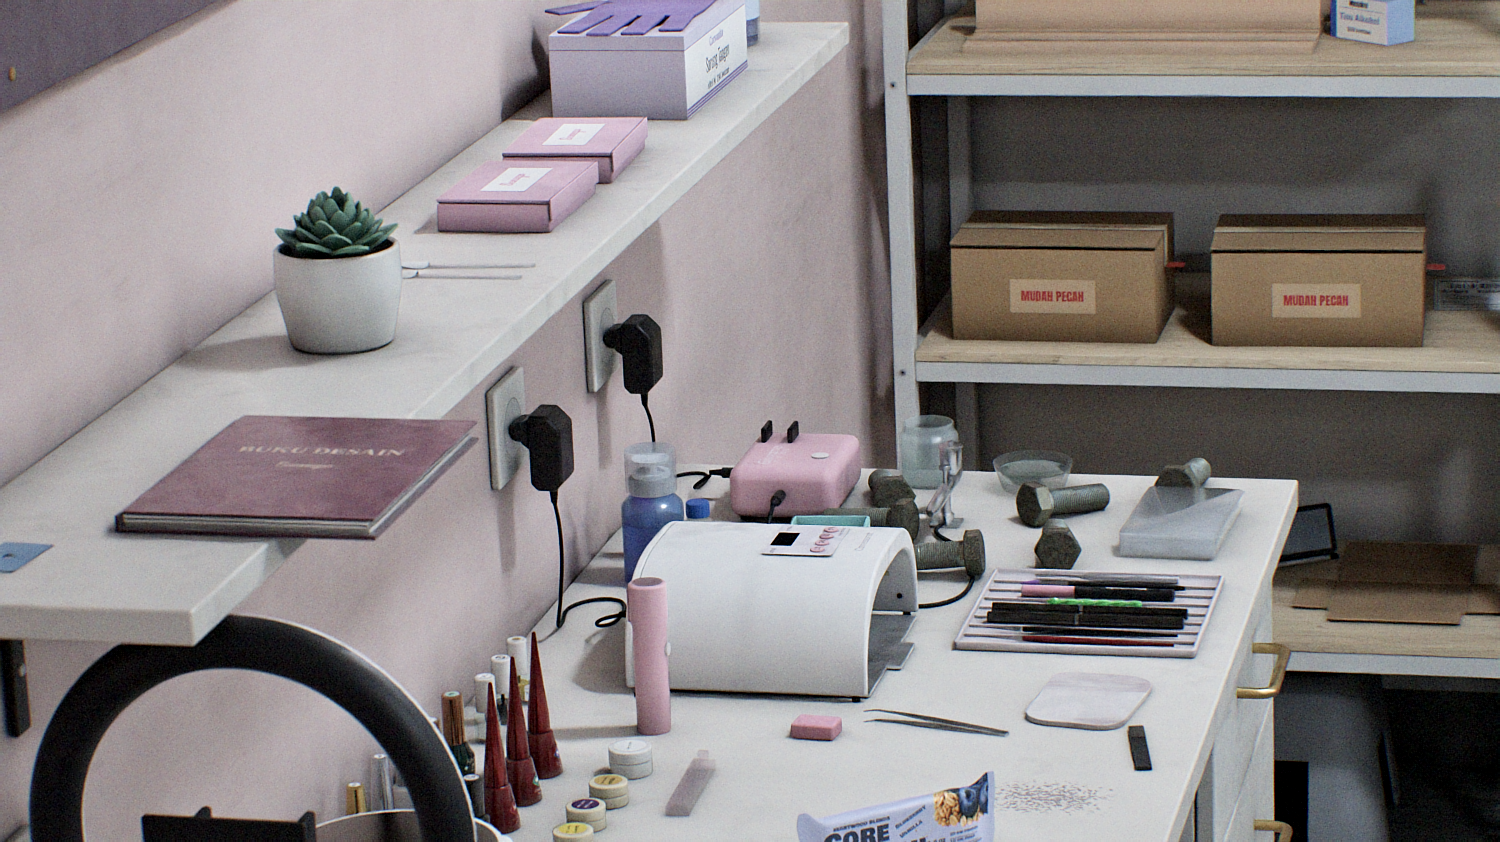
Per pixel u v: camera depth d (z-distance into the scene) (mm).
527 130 3267
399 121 3173
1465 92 4609
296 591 2968
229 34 2812
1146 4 4821
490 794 3079
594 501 3740
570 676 3420
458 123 3319
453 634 3336
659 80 3396
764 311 4377
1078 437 5253
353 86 3066
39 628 2234
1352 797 4949
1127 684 3328
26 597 2246
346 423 2507
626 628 3365
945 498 3741
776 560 3379
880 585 3523
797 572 3360
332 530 2325
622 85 3405
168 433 2551
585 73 3410
